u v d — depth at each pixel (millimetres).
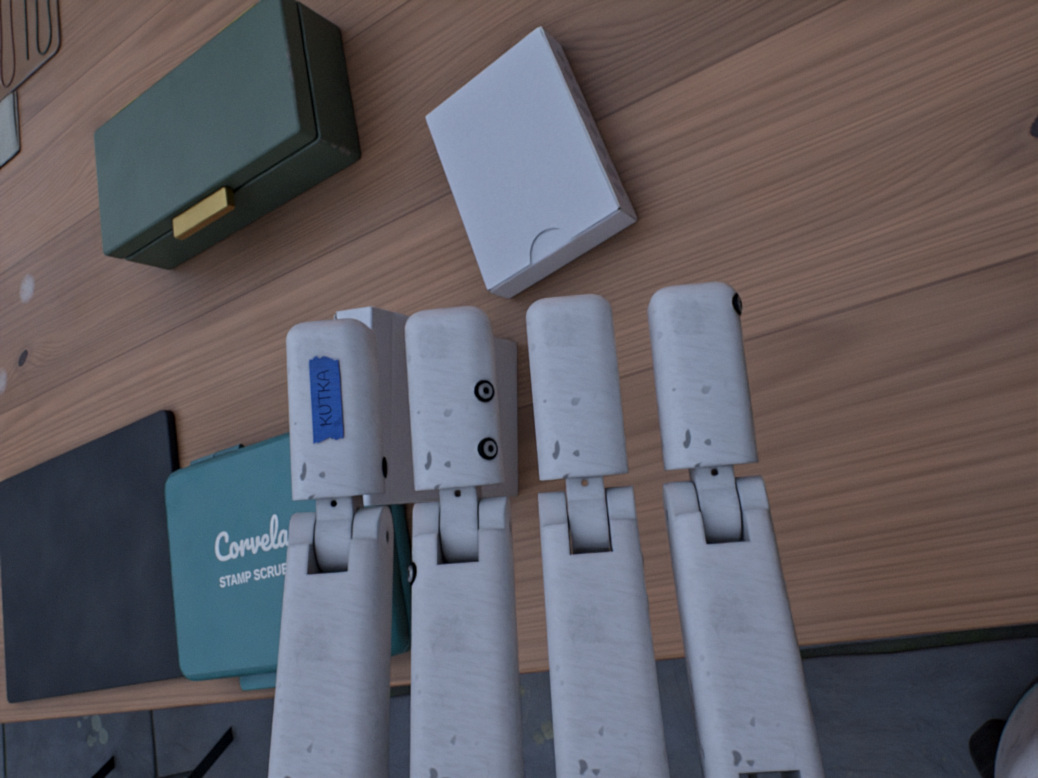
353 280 395
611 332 125
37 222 572
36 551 520
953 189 254
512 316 341
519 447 333
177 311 471
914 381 255
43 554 515
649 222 310
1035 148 243
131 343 493
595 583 115
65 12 579
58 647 496
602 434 121
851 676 927
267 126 376
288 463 376
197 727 1542
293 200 424
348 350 127
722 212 295
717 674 107
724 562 114
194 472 413
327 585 119
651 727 105
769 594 111
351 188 401
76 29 568
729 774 102
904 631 250
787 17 288
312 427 125
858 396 264
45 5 592
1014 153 246
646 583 297
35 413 549
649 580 297
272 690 399
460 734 107
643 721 106
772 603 111
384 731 115
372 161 395
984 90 252
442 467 123
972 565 242
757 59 293
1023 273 241
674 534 119
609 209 301
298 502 370
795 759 102
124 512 471
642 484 302
